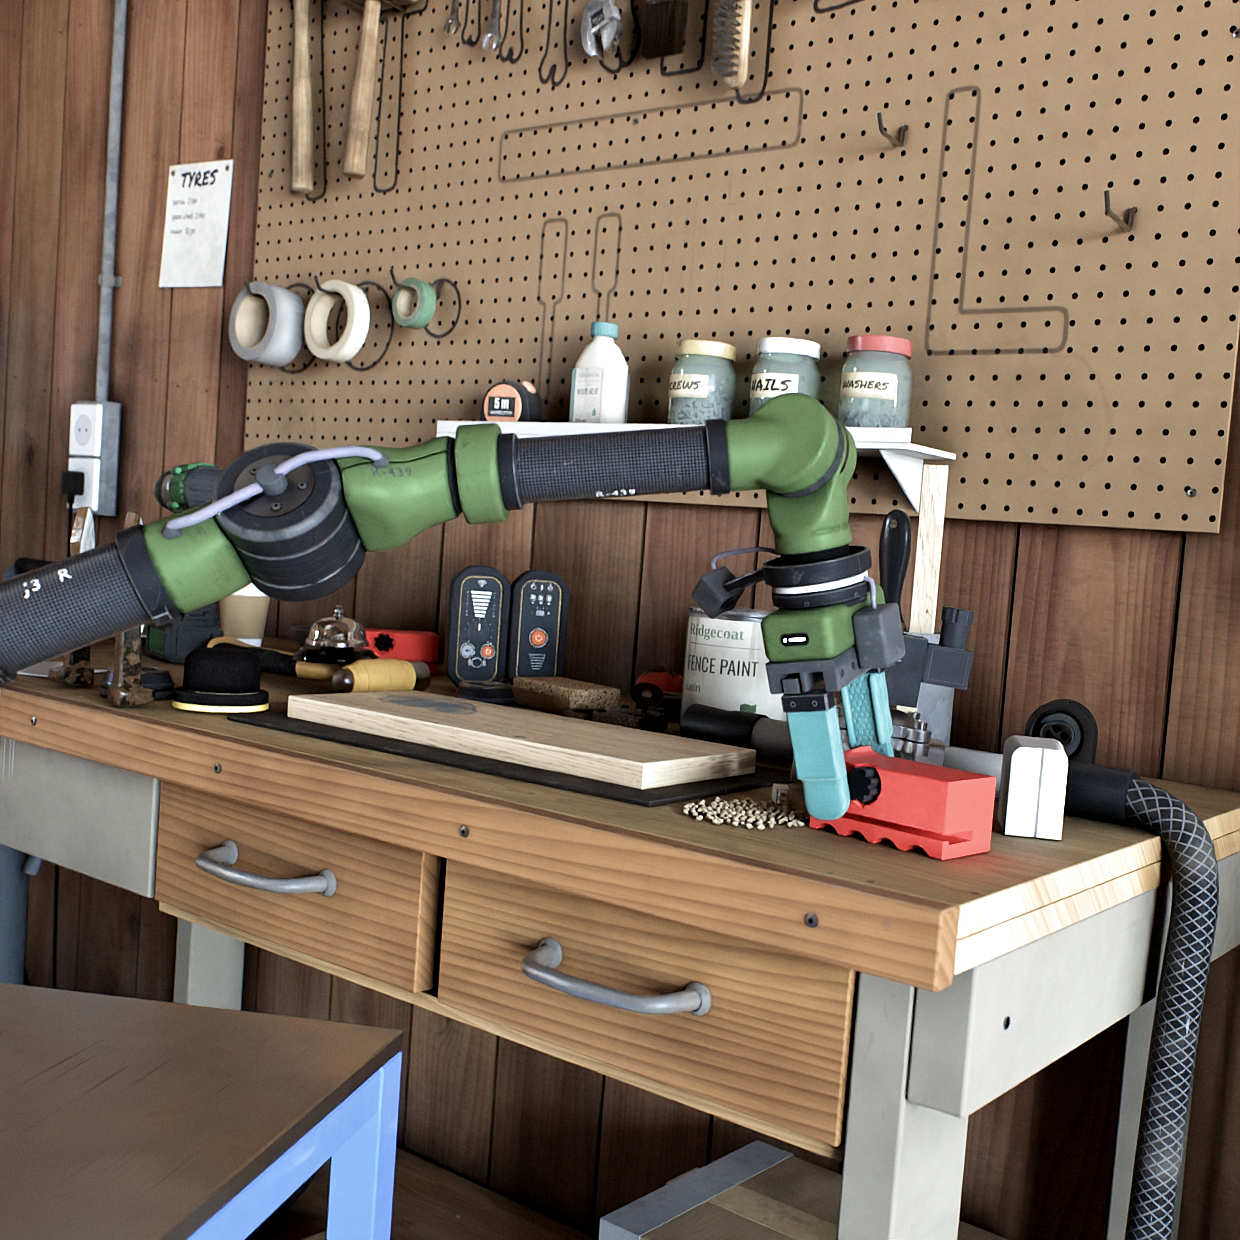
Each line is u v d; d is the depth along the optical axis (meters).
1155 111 1.253
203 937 1.998
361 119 1.792
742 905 0.780
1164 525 1.251
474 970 0.973
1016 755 0.926
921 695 1.216
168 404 2.185
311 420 1.941
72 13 2.336
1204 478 1.231
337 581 0.829
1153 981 1.007
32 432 2.420
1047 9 1.312
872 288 1.423
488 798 0.913
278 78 1.977
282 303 1.883
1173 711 1.276
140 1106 0.832
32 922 2.431
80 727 1.173
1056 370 1.309
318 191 1.928
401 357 1.833
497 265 1.730
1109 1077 1.313
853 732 0.934
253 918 1.117
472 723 1.103
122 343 2.258
